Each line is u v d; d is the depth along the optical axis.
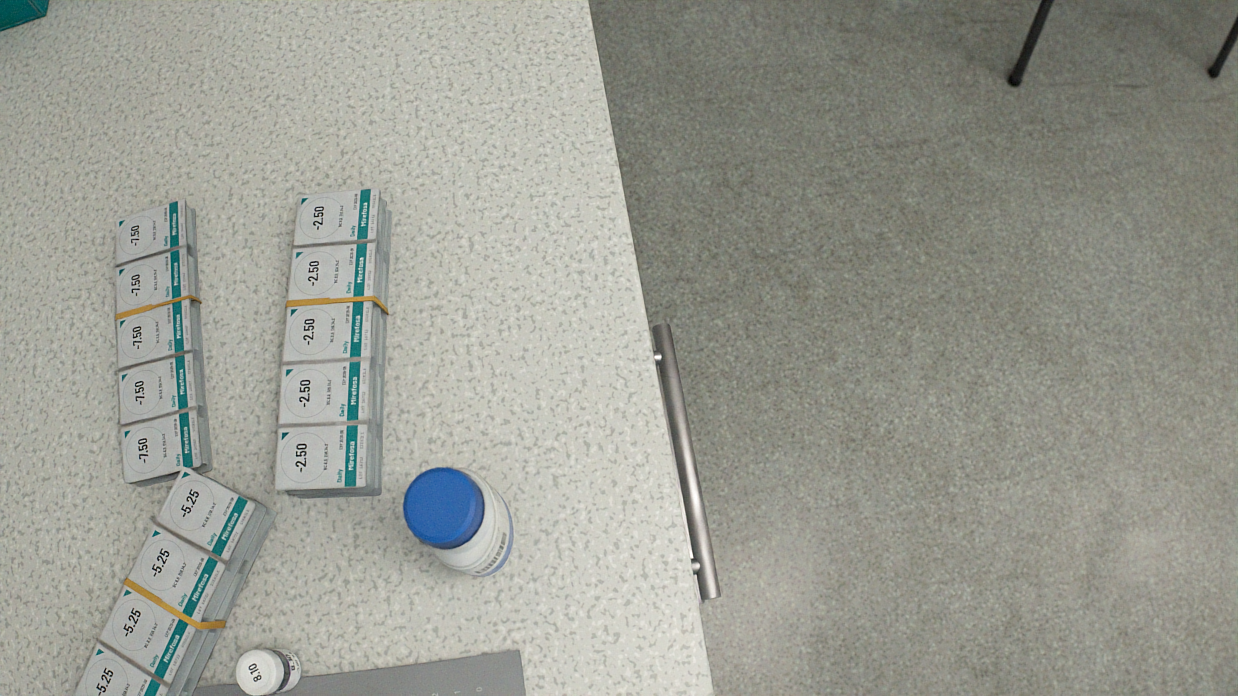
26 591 0.364
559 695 0.350
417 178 0.435
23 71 0.471
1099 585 1.209
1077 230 1.413
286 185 0.435
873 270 1.391
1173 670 1.158
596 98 0.449
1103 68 1.534
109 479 0.383
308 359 0.377
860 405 1.314
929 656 1.183
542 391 0.395
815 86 1.516
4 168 0.446
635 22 1.571
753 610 1.213
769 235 1.415
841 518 1.256
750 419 1.310
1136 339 1.343
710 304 1.375
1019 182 1.446
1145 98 1.511
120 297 0.403
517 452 0.386
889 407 1.312
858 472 1.279
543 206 0.428
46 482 0.382
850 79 1.522
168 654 0.331
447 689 0.348
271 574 0.368
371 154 0.440
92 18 0.483
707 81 1.522
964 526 1.247
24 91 0.465
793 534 1.249
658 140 1.480
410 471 0.383
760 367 1.338
